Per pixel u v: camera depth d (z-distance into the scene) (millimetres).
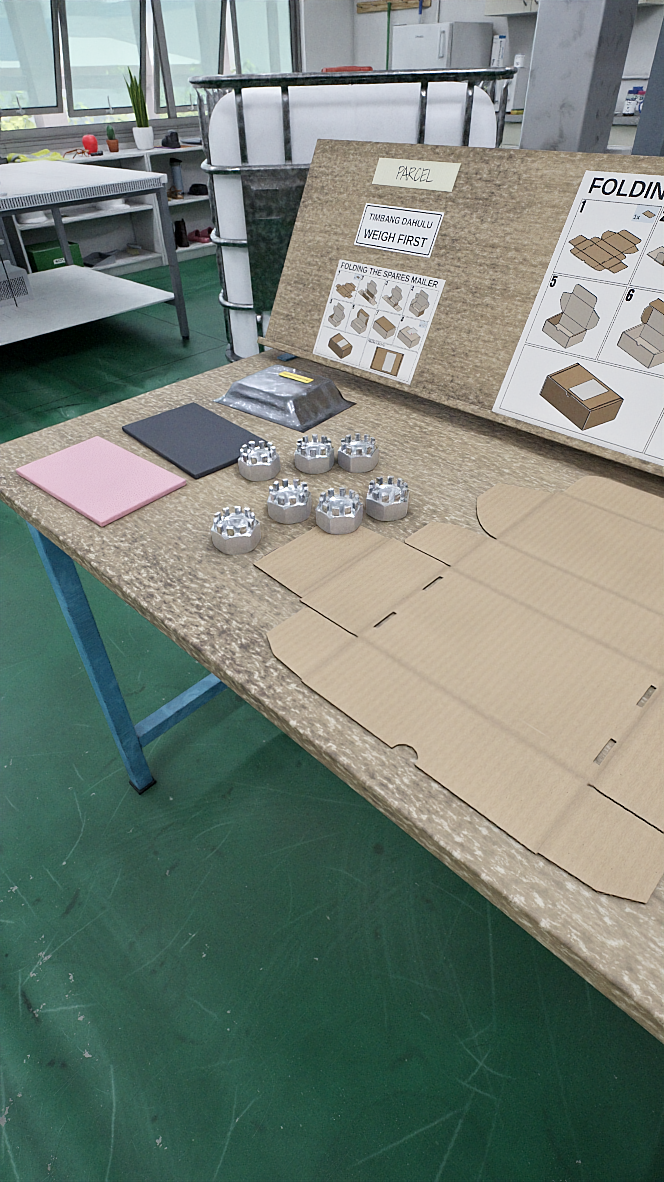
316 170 1027
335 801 1329
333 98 1965
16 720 1518
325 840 1262
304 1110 935
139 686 1593
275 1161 892
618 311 755
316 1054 988
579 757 458
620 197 745
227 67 6488
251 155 2018
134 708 1538
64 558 963
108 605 1840
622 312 752
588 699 499
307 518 717
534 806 429
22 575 1961
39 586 1917
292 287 1075
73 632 1060
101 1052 997
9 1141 916
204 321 3927
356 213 983
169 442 855
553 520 696
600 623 567
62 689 1591
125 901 1179
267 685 523
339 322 1016
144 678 1614
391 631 565
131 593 620
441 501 738
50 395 3070
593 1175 873
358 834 1271
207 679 1391
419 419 911
